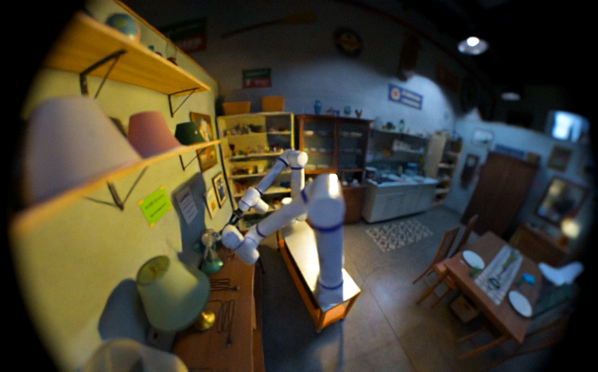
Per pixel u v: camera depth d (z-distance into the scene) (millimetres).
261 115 1875
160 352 264
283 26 1370
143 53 239
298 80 1838
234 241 691
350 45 1635
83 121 122
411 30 1418
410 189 2563
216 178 1658
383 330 1123
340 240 587
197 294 503
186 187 1026
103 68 183
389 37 1589
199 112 1210
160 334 451
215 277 975
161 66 364
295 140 2285
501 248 946
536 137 891
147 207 594
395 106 2274
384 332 1102
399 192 2553
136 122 364
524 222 1233
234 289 893
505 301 489
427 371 658
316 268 1175
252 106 1898
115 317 263
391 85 2060
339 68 1827
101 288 251
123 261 390
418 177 2874
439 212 3126
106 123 185
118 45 146
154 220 641
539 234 884
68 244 166
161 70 392
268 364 901
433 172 2845
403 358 832
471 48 1032
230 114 1657
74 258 178
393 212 2761
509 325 342
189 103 1000
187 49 1222
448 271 968
